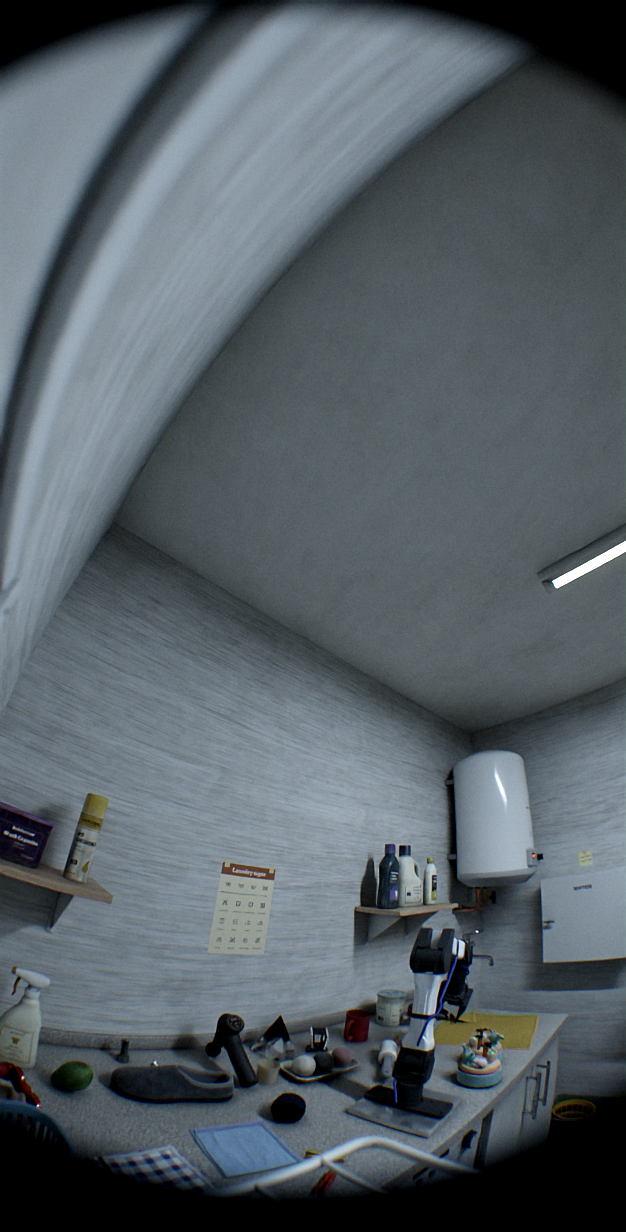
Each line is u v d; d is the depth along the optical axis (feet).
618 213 1.241
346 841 4.292
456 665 5.756
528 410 2.649
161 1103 1.020
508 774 5.447
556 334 2.106
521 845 4.627
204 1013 2.168
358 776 4.996
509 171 1.294
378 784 5.182
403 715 6.416
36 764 2.558
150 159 0.214
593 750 5.479
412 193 1.579
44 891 2.067
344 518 3.863
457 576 4.275
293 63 0.207
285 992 2.707
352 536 4.034
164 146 0.206
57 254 0.282
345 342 2.516
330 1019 2.693
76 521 1.703
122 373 0.869
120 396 1.015
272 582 4.754
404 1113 1.029
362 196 1.650
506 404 2.659
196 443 3.360
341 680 5.718
